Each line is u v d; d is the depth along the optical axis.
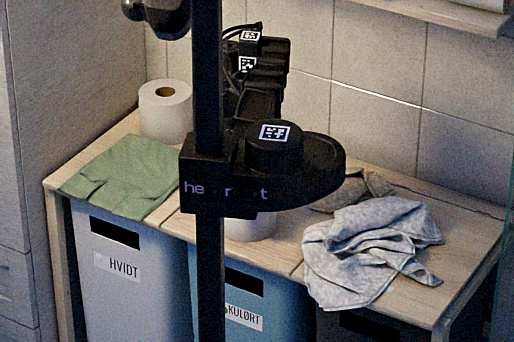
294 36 2.720
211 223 1.992
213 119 1.894
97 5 2.738
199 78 1.862
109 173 2.718
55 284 2.880
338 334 2.538
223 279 2.073
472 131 2.603
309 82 2.757
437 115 2.628
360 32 2.631
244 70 2.304
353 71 2.685
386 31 2.598
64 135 2.769
